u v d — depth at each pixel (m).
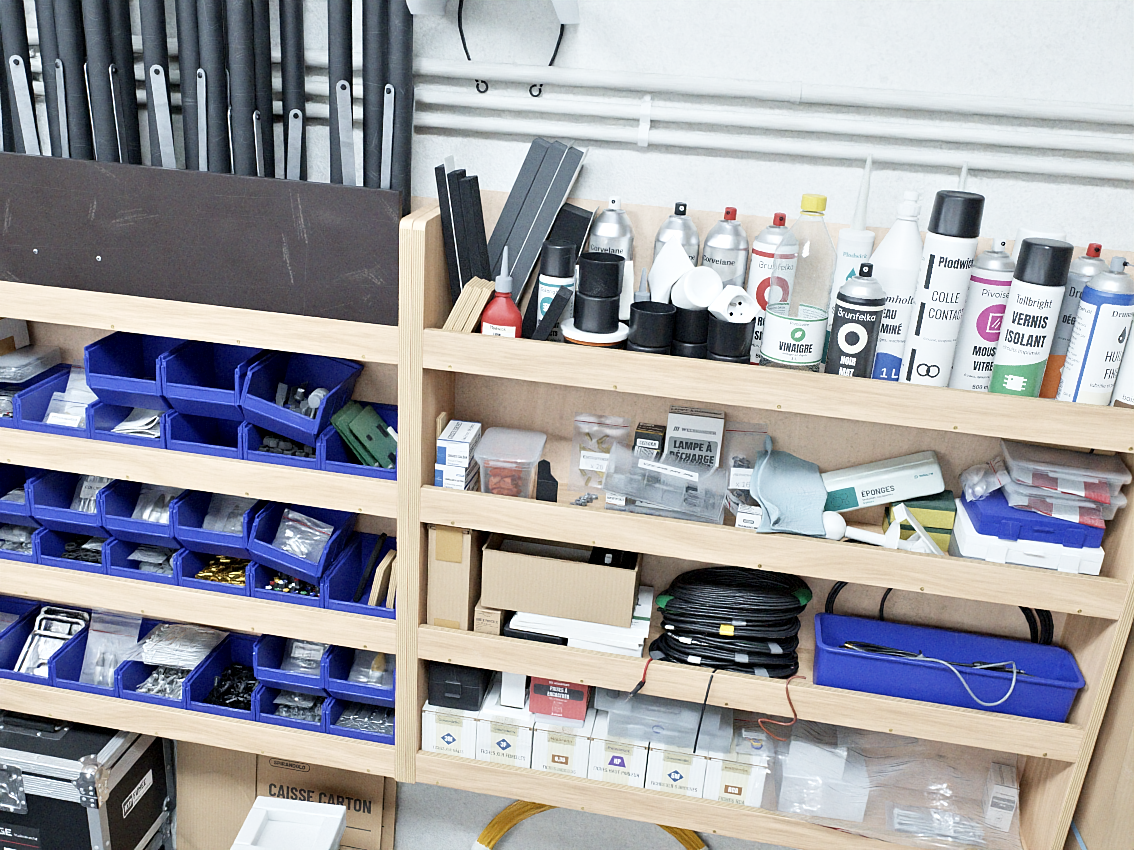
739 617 1.617
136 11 1.600
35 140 1.555
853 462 1.646
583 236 1.539
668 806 1.715
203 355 1.720
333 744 1.789
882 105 1.443
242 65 1.448
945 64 1.435
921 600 1.709
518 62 1.531
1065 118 1.411
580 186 1.578
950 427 1.414
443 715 1.752
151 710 1.832
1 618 2.037
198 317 1.548
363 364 1.731
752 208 1.547
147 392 1.626
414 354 1.509
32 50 1.645
